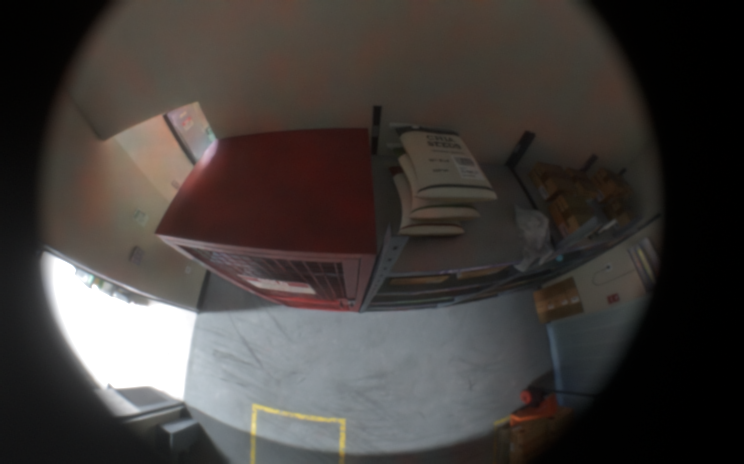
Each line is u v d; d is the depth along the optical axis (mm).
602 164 731
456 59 532
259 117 778
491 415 987
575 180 703
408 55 552
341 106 749
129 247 992
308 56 569
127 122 647
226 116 754
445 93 658
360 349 1694
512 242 618
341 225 518
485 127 758
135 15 247
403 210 665
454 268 579
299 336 1776
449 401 1218
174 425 664
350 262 519
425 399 1279
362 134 791
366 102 730
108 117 571
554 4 220
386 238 423
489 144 834
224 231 505
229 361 1500
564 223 585
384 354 1648
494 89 594
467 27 422
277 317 1898
